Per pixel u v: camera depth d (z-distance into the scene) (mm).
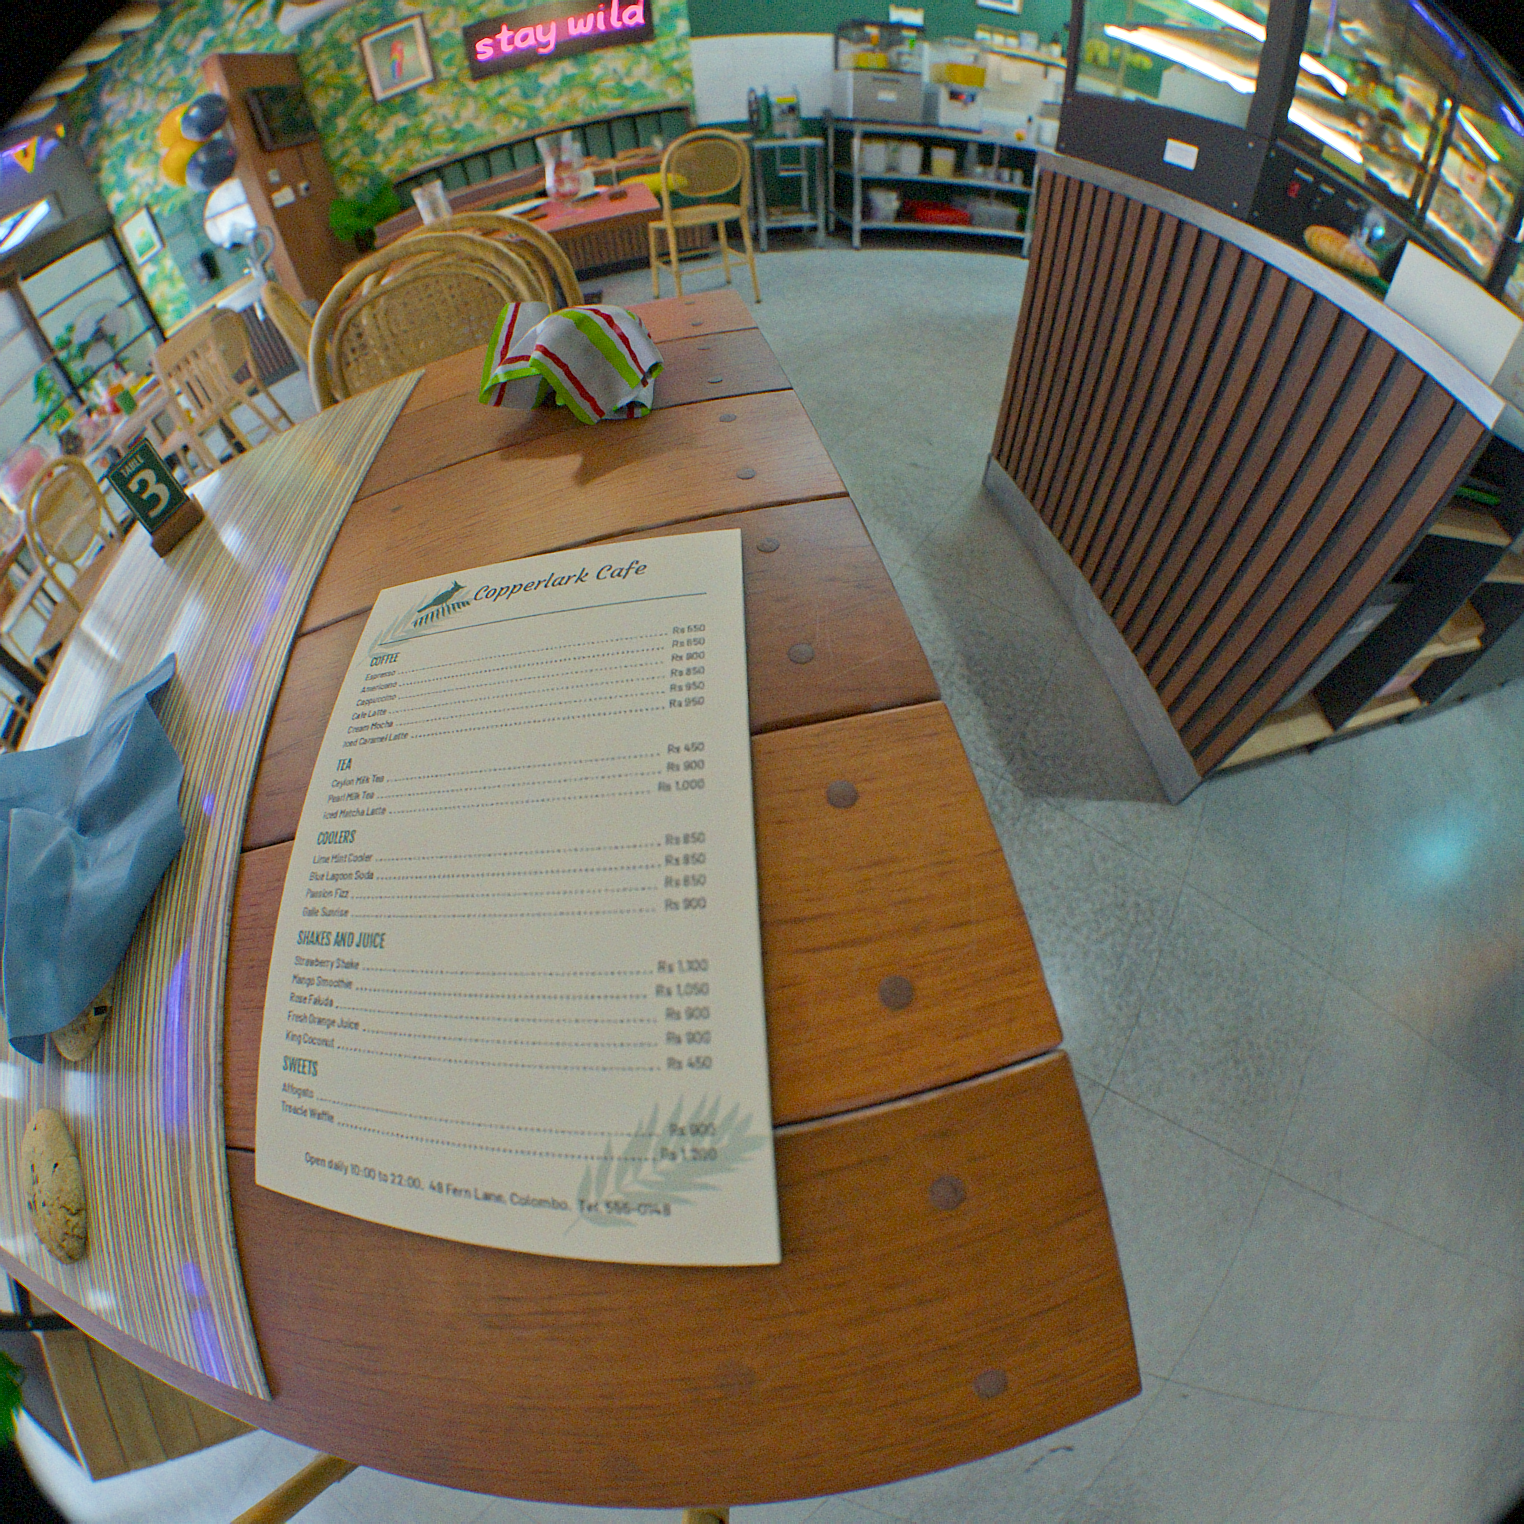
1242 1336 544
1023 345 1056
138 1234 114
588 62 1656
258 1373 97
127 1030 159
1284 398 507
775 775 213
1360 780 1011
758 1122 157
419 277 508
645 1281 137
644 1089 162
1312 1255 586
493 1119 156
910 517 1390
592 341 292
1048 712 1112
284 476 367
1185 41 303
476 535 289
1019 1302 129
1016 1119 156
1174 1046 810
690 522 280
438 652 244
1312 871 925
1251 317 498
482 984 176
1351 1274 542
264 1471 358
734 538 267
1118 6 1209
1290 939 869
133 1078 149
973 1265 136
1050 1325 124
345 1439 93
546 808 205
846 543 268
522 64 1536
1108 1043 825
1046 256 835
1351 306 337
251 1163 144
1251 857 950
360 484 337
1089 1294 127
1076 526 1107
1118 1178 723
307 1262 129
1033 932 919
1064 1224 139
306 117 1186
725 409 336
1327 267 339
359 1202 139
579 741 218
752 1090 161
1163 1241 661
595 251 2487
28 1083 133
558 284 2296
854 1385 120
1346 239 320
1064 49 1648
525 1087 161
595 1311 132
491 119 1818
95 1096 141
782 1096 164
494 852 198
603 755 214
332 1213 139
